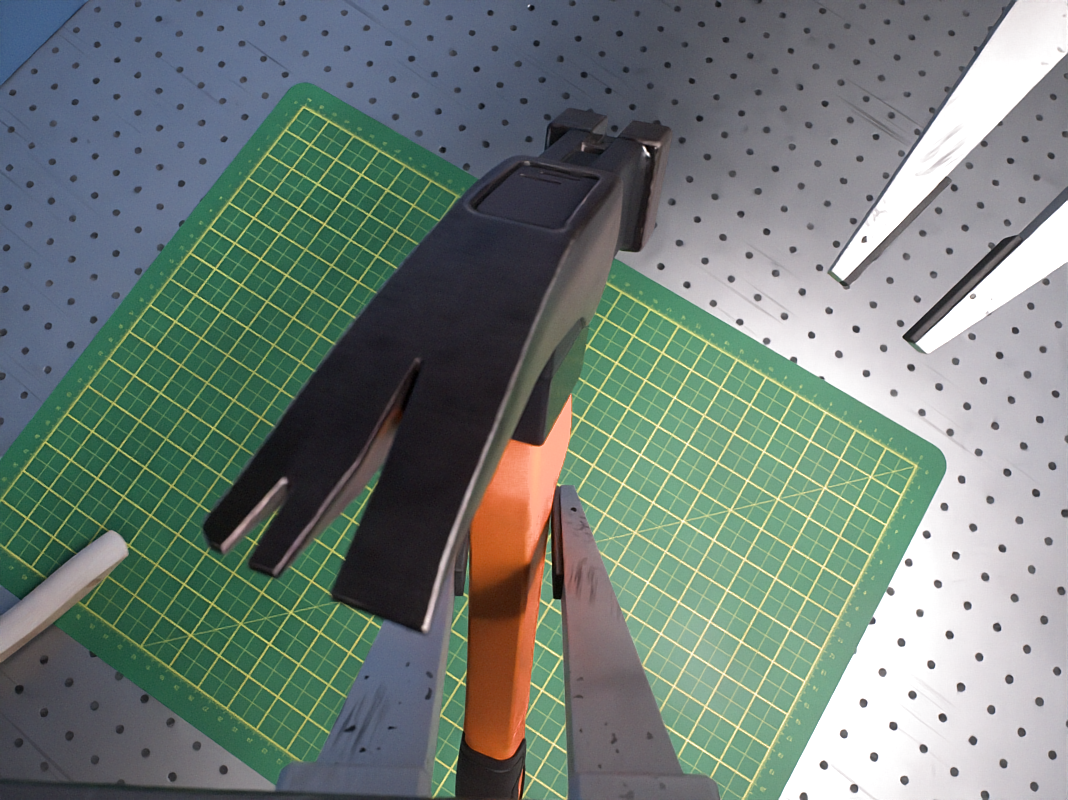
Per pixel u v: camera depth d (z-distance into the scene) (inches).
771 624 19.23
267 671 18.97
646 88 22.73
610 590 5.86
